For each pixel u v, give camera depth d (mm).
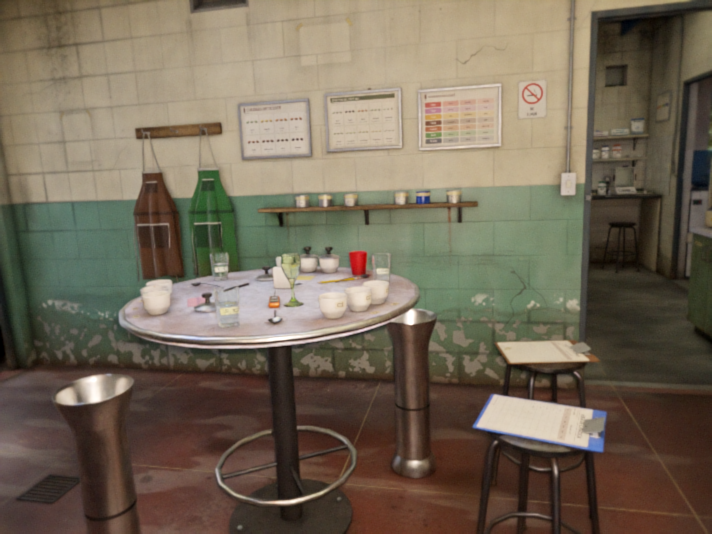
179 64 3227
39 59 3429
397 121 2995
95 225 3573
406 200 2988
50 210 3629
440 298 3146
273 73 3110
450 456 2415
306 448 2541
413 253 3130
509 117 2872
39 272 3748
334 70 3029
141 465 2457
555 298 3000
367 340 3299
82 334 3767
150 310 1632
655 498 2052
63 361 3850
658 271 6059
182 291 1975
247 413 2944
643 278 5817
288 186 3222
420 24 2882
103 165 3473
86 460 1562
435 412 2855
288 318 1541
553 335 3041
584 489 2128
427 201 2952
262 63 3113
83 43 3340
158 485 2289
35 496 2240
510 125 2878
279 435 1932
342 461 2413
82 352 3797
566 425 1396
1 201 3608
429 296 3158
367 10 2928
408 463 2268
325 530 1936
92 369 3747
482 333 3130
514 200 2948
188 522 2034
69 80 3411
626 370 3307
